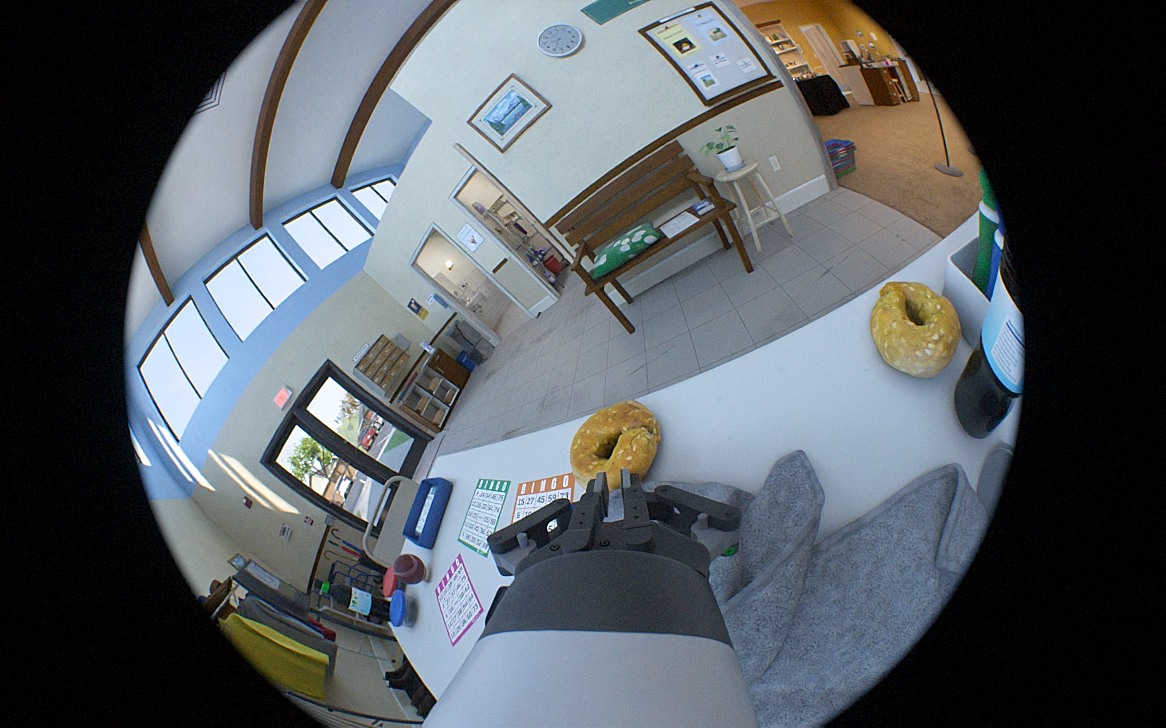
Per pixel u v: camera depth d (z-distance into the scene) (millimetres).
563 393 1878
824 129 1349
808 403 164
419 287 3653
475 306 5453
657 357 1433
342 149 2505
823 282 833
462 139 1307
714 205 1157
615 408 289
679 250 1741
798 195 1148
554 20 613
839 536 74
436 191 2515
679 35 587
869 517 66
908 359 77
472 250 3100
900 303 92
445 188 2488
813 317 809
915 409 69
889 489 64
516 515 329
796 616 54
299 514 1436
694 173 1184
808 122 712
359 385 2905
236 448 994
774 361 216
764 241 1318
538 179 1522
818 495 103
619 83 958
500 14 544
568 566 53
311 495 1791
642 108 1064
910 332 76
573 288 3388
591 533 94
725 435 213
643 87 952
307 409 2227
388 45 1082
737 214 1347
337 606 1040
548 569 54
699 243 1655
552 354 2461
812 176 1003
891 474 69
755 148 1047
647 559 53
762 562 100
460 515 422
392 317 3751
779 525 112
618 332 1900
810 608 51
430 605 273
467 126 1233
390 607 267
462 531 381
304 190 2395
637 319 1833
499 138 1304
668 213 1560
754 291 1171
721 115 961
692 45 624
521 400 2282
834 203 933
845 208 841
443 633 209
